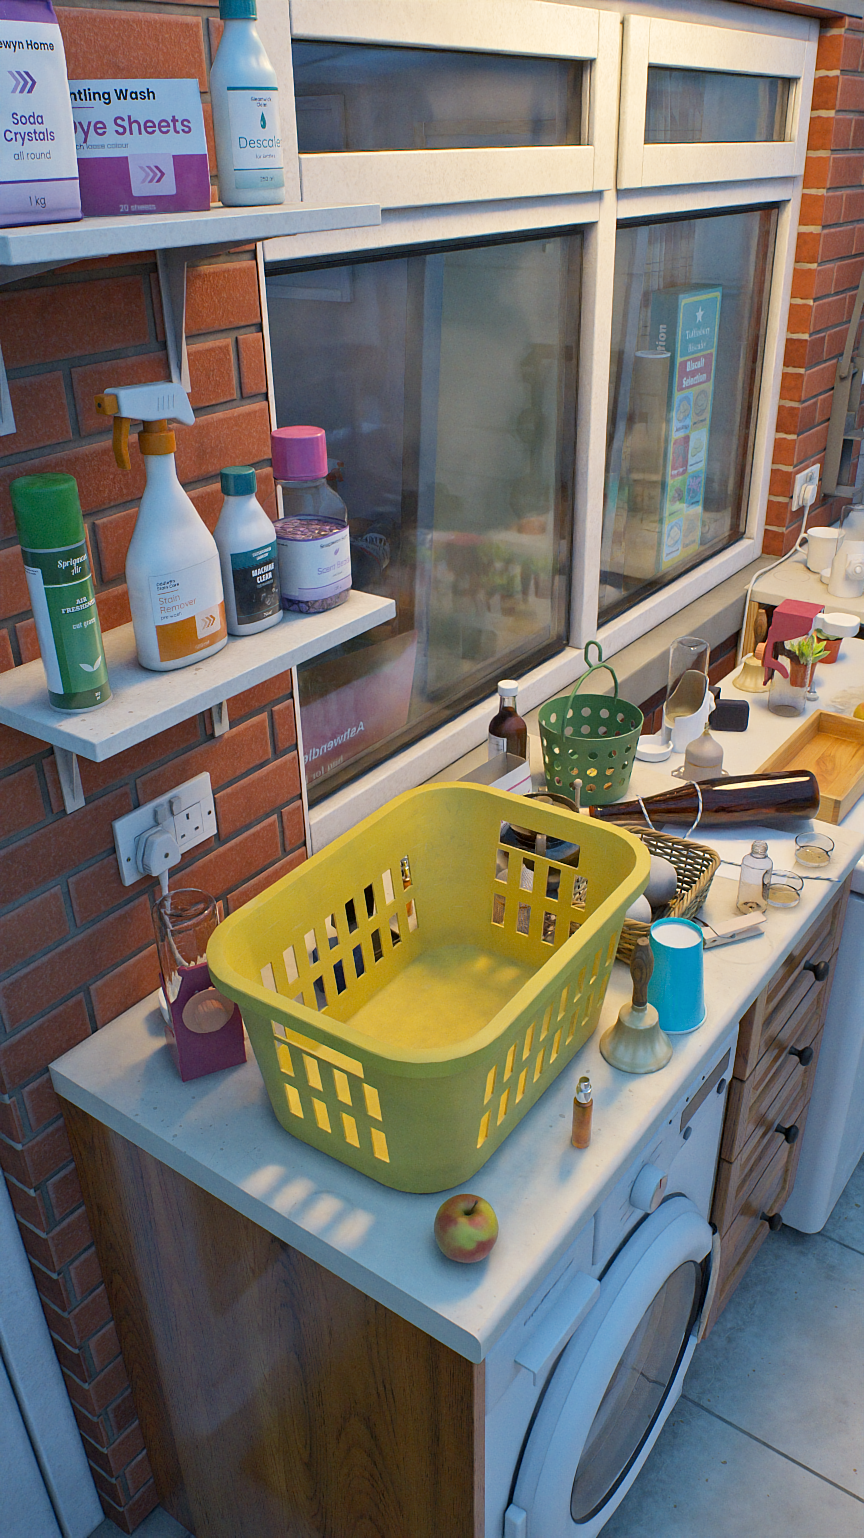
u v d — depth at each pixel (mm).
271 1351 1290
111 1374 1586
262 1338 1290
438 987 1434
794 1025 1723
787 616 2122
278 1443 1387
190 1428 1545
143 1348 1526
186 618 1118
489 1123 1152
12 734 1169
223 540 1160
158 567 1081
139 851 1340
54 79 875
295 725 1536
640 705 2418
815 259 2547
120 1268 1457
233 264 1234
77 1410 1615
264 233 996
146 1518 1759
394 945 1495
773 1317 2042
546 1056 1233
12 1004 1265
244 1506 1547
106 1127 1307
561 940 1425
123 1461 1664
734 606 2654
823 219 2512
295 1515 1451
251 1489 1505
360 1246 1104
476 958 1483
